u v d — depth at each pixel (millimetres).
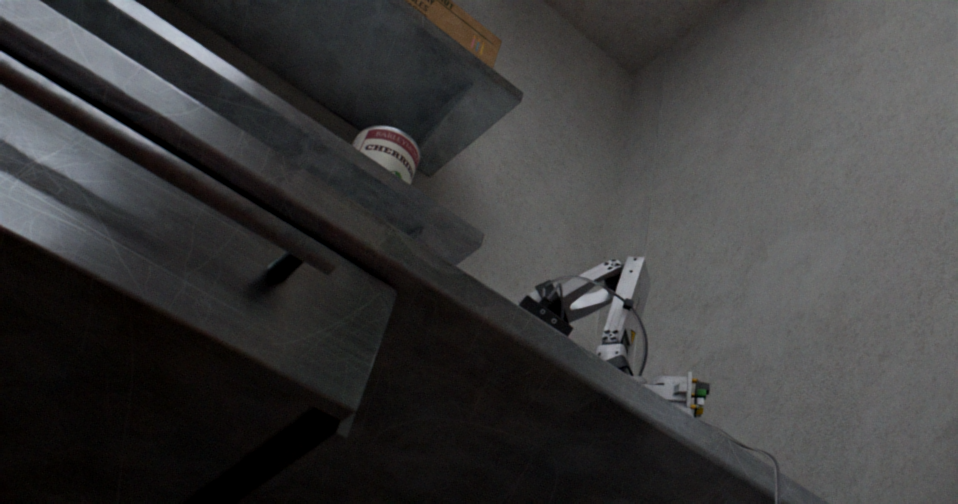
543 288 1251
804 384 1603
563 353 972
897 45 2007
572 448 1047
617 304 1223
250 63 1799
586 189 2396
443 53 1810
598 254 2299
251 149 813
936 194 1657
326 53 1804
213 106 1405
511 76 2402
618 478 1084
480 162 2147
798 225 1874
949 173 1666
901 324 1534
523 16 2582
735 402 1694
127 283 697
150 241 727
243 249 783
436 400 990
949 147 1706
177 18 1726
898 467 1374
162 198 752
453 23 1900
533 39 2562
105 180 724
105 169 729
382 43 1793
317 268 780
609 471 1076
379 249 862
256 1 1733
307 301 803
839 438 1481
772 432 1588
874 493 1376
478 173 2123
